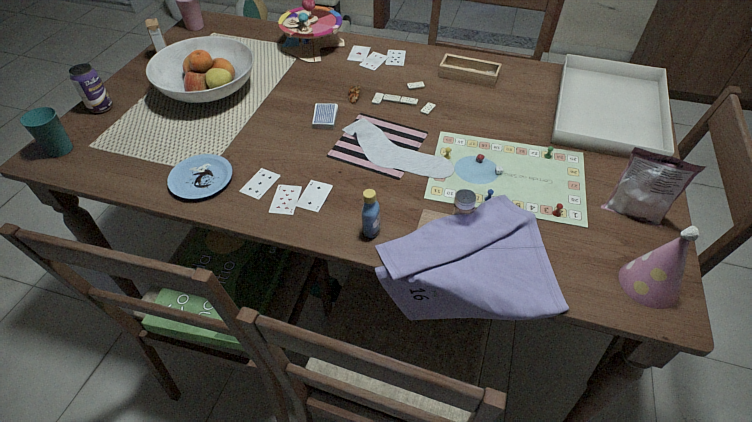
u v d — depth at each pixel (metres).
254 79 1.409
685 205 1.060
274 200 1.080
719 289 1.792
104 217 2.059
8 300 1.787
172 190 1.086
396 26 3.183
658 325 0.864
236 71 1.380
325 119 1.252
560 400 1.520
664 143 1.186
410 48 1.526
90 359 1.627
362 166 1.153
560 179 1.115
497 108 1.307
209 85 1.268
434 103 1.325
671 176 0.932
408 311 1.029
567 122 1.257
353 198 1.083
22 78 2.786
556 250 0.979
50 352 1.646
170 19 3.268
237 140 1.224
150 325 1.171
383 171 1.141
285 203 1.073
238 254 1.312
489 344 1.649
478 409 0.679
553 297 0.900
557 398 1.524
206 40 1.396
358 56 1.495
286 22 1.462
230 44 1.392
